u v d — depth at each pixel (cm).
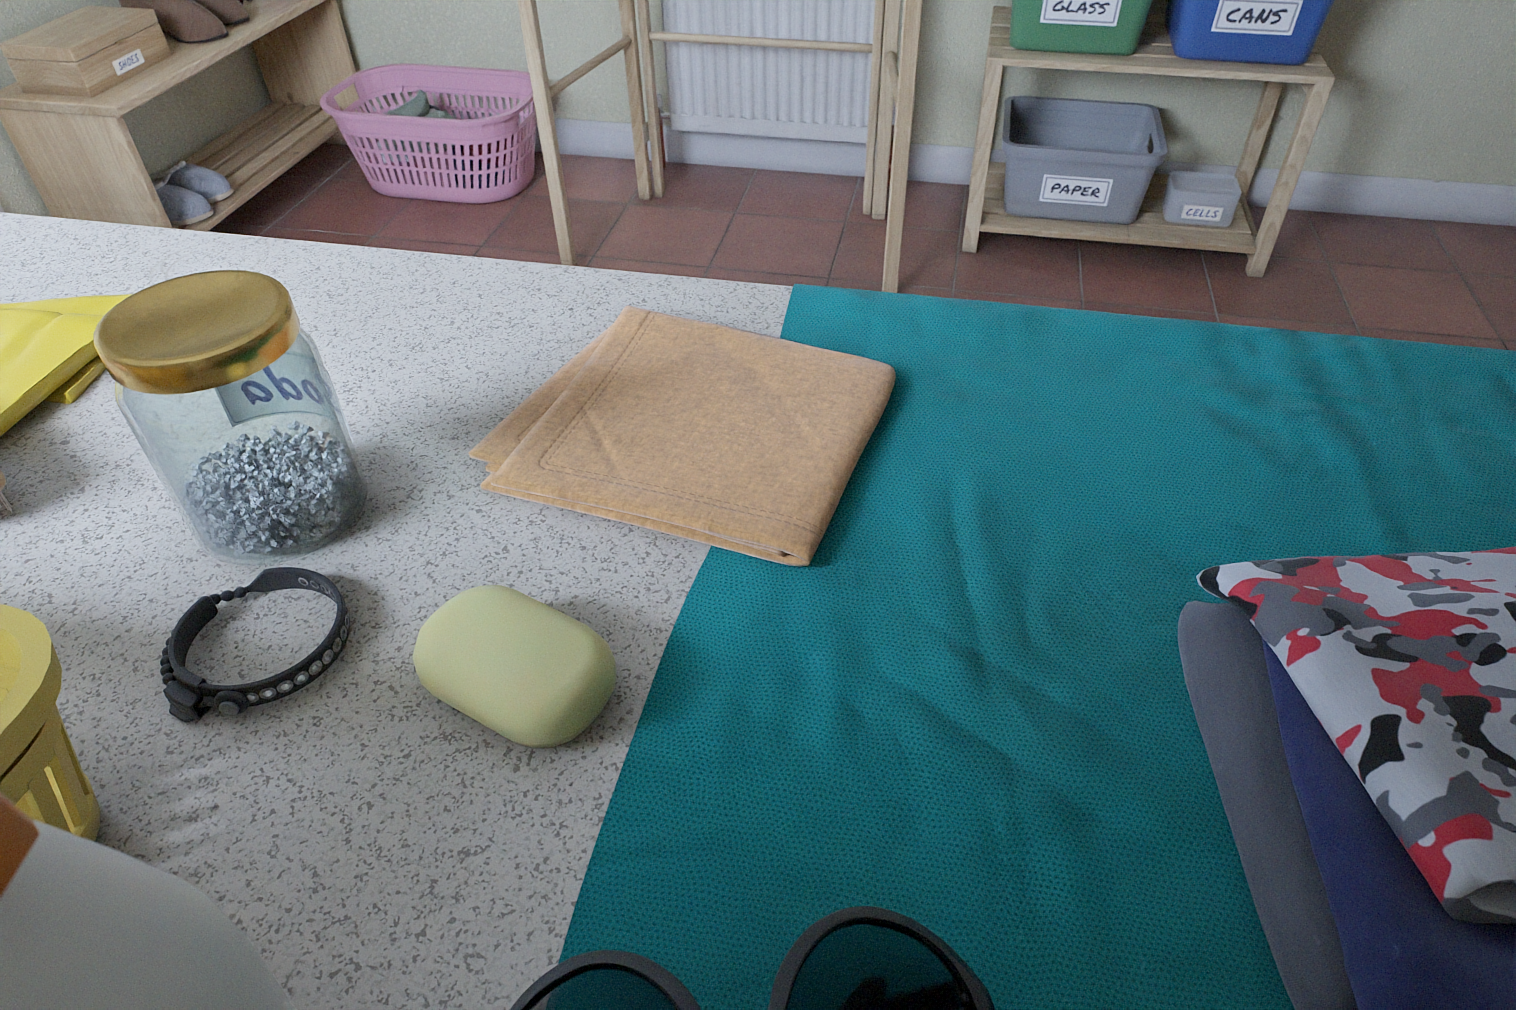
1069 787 36.1
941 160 275.2
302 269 64.8
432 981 31.3
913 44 193.3
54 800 31.8
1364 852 30.3
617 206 270.1
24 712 28.9
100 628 42.2
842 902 33.0
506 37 277.6
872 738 37.7
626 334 56.8
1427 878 29.2
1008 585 43.5
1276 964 30.6
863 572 44.1
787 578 43.9
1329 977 29.0
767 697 39.2
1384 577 40.1
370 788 36.4
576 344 58.0
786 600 42.9
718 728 38.1
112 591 43.8
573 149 294.5
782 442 49.5
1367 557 41.8
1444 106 243.5
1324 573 40.1
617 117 286.9
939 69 260.7
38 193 228.6
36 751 30.5
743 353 55.3
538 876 33.9
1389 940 28.1
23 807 35.5
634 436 50.0
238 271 42.6
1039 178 238.5
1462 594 38.2
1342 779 32.4
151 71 221.3
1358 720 32.5
